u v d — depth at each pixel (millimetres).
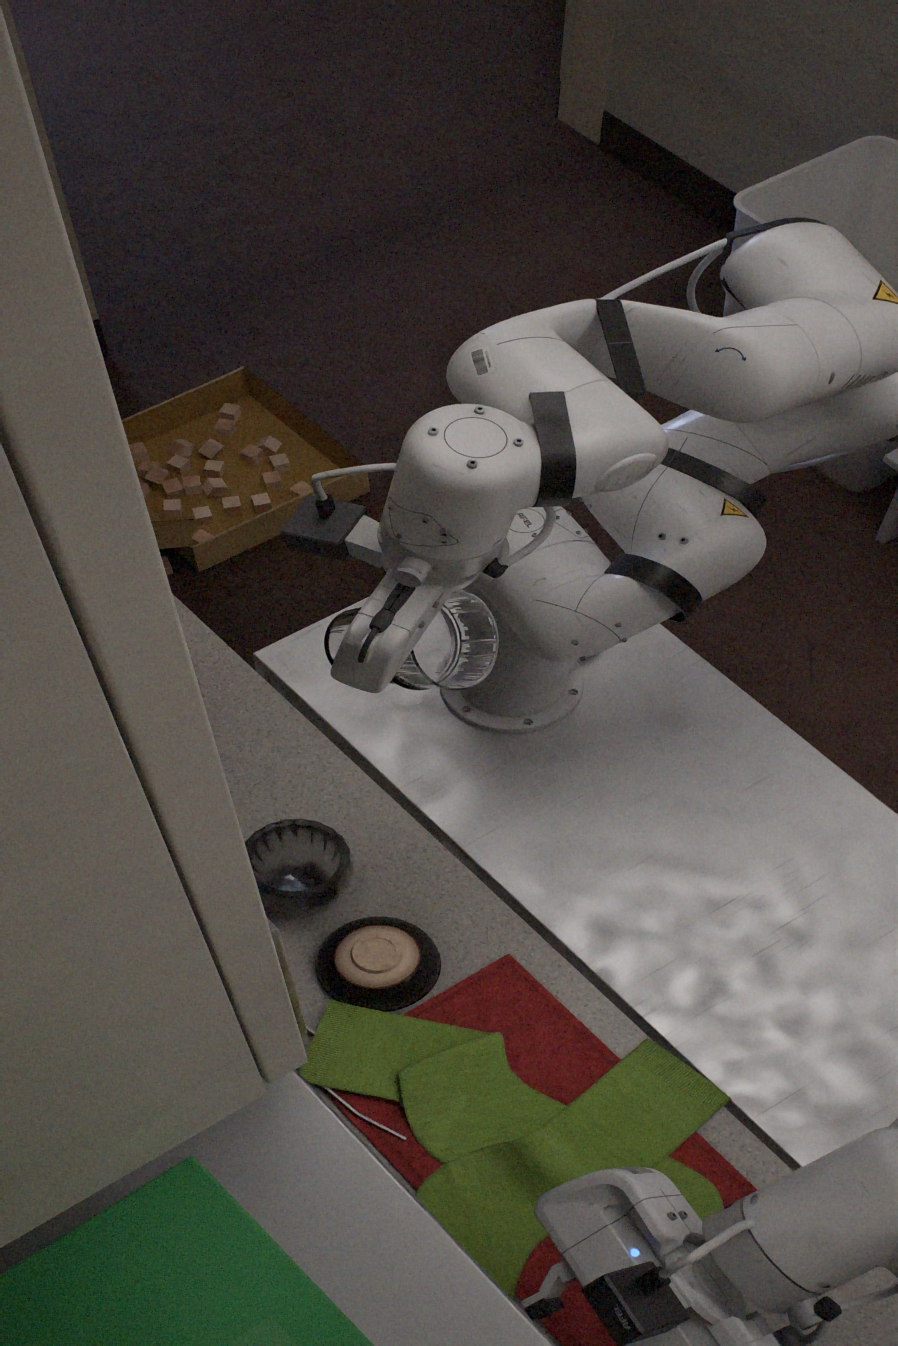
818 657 2651
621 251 3169
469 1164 1325
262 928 520
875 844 1546
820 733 2572
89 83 3445
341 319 3067
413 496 1039
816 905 1511
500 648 1488
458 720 1620
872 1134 1023
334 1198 936
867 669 2638
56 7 3588
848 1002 1459
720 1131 1348
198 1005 539
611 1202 1084
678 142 3147
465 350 1070
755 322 1133
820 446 1360
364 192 3260
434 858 1485
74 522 296
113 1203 934
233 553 2753
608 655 1663
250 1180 942
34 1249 920
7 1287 836
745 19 2805
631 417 1042
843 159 2624
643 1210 1063
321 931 1445
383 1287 910
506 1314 902
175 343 3032
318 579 2735
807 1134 1394
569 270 3140
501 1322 900
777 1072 1424
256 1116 962
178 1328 825
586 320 1107
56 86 3440
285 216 3222
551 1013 1400
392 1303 905
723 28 2859
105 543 307
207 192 3259
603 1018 1401
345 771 1534
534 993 1410
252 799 1518
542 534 1121
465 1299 906
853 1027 1447
